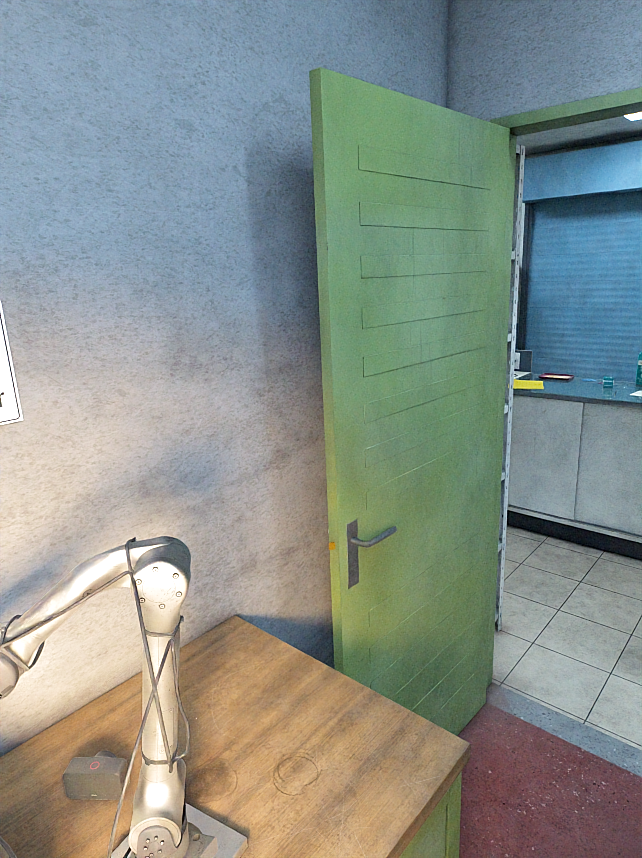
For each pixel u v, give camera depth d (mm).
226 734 1044
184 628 1308
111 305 1061
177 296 1166
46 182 944
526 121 1663
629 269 5715
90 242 1014
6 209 905
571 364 6279
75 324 1015
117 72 1007
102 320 1052
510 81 1671
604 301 5926
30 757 1012
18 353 950
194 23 1106
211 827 849
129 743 1033
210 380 1261
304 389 1499
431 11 1678
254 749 1009
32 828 880
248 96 1227
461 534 1864
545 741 2055
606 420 3197
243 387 1337
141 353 1123
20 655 668
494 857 1661
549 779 1904
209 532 1323
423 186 1420
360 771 956
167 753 605
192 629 1327
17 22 879
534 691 2297
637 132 5271
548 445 3435
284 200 1349
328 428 1324
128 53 1017
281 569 1534
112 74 1001
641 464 3129
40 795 936
